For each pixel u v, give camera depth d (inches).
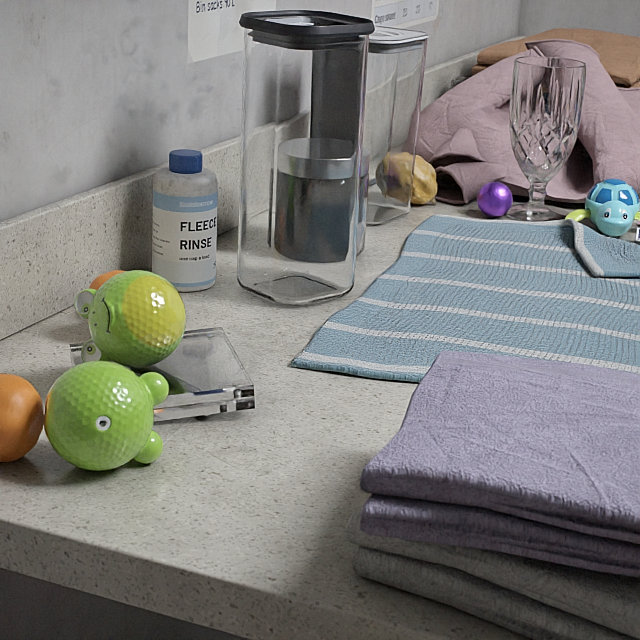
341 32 49.52
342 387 45.17
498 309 53.11
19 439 37.77
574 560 30.08
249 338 49.14
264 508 36.76
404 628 31.56
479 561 31.58
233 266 57.25
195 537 35.07
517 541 30.19
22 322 48.60
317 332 49.48
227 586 33.20
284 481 38.36
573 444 32.21
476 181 68.96
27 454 39.21
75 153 51.18
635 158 70.32
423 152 72.67
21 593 53.01
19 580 52.72
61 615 56.06
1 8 45.68
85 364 37.89
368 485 31.00
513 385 35.98
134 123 54.64
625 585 30.33
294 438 41.14
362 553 33.18
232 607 33.31
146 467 38.78
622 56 86.64
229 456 39.73
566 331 50.93
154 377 38.55
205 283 53.93
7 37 46.24
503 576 31.35
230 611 33.37
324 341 48.62
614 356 48.76
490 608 31.47
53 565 35.25
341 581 33.34
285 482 38.31
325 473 38.97
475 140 71.29
